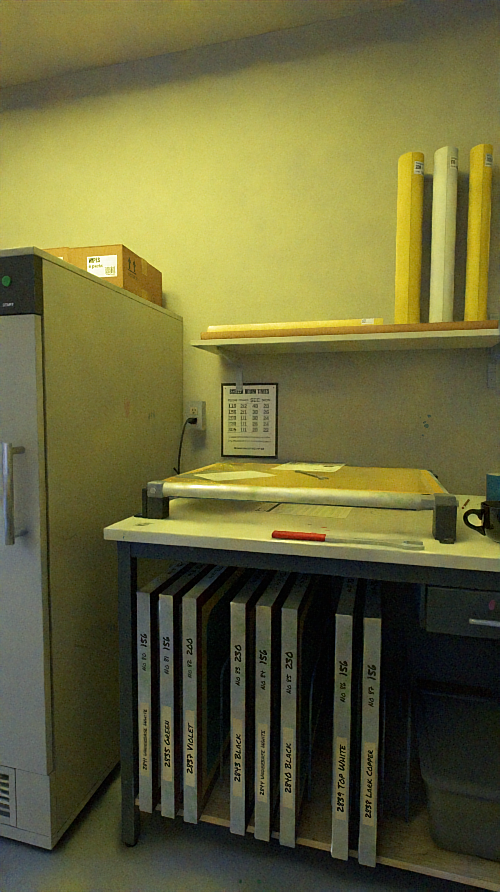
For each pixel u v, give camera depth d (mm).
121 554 1248
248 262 1901
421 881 1215
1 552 1212
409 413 1781
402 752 1479
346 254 1802
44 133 2098
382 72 1727
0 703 1245
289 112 1821
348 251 1799
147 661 1222
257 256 1890
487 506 1086
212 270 1942
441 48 1672
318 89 1788
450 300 1615
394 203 1746
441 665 1812
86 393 1344
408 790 1221
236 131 1879
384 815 1247
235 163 1888
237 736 1170
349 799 1116
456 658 1796
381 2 1686
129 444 1580
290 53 1806
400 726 1601
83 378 1329
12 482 1131
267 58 1829
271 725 1158
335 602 1901
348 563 1099
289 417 1900
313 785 1346
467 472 1742
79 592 1333
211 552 1186
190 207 1948
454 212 1597
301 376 1876
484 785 1105
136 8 1716
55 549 1230
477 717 1361
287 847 1308
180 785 1267
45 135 2098
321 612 1590
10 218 2172
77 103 2048
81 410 1323
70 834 1345
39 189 2123
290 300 1868
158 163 1971
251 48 1842
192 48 1902
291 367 1884
